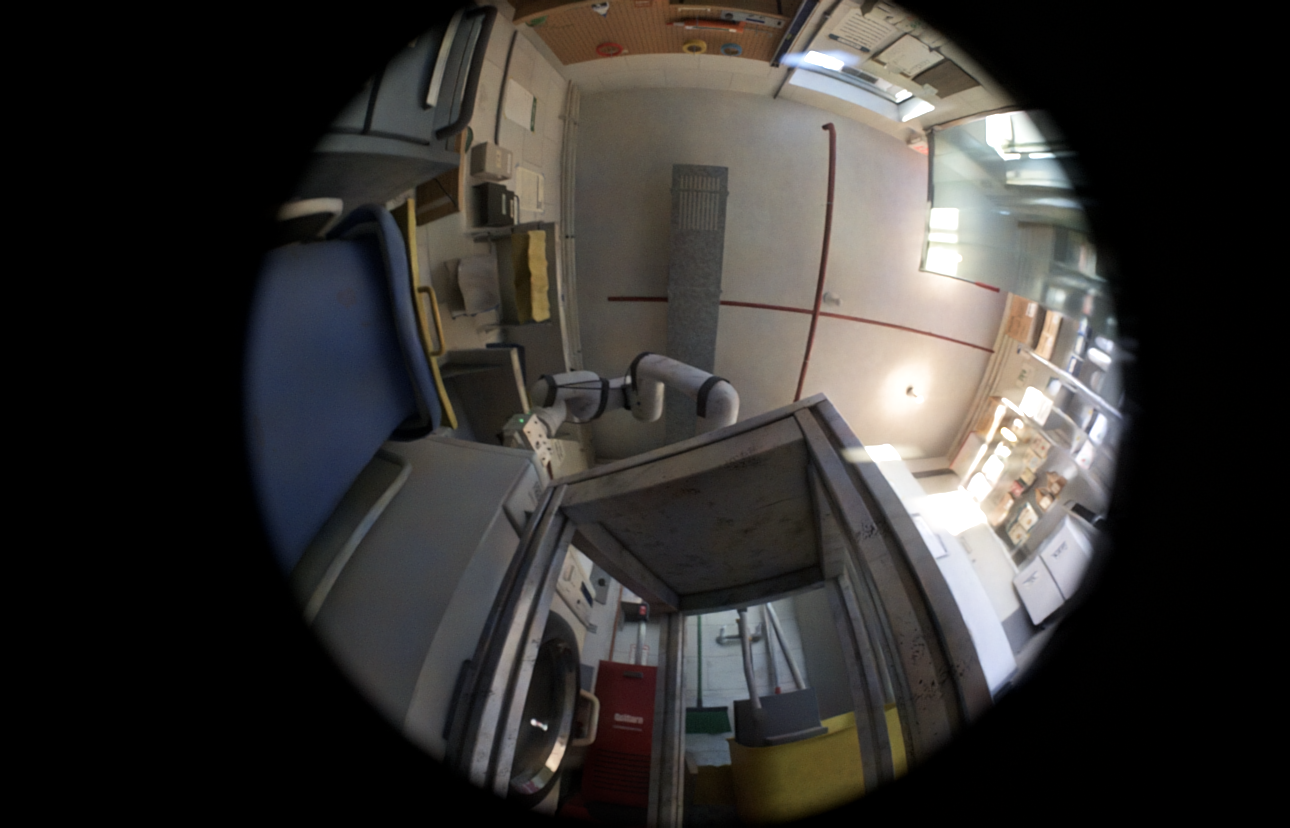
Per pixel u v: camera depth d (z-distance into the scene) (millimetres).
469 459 389
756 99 1155
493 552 284
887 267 1647
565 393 596
